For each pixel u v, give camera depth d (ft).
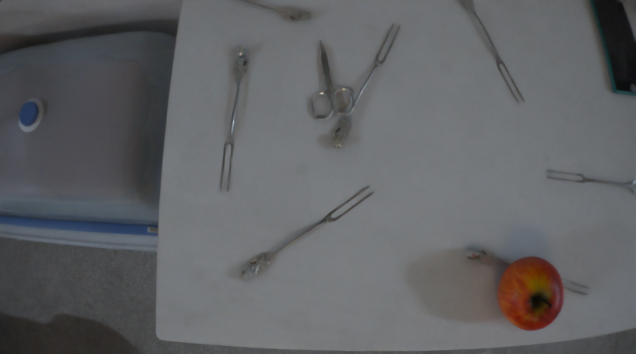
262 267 1.553
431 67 1.661
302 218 1.589
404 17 1.689
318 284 1.559
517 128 1.631
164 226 1.585
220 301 1.551
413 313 1.544
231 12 1.694
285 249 1.575
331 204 1.595
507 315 1.405
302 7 1.695
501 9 1.698
